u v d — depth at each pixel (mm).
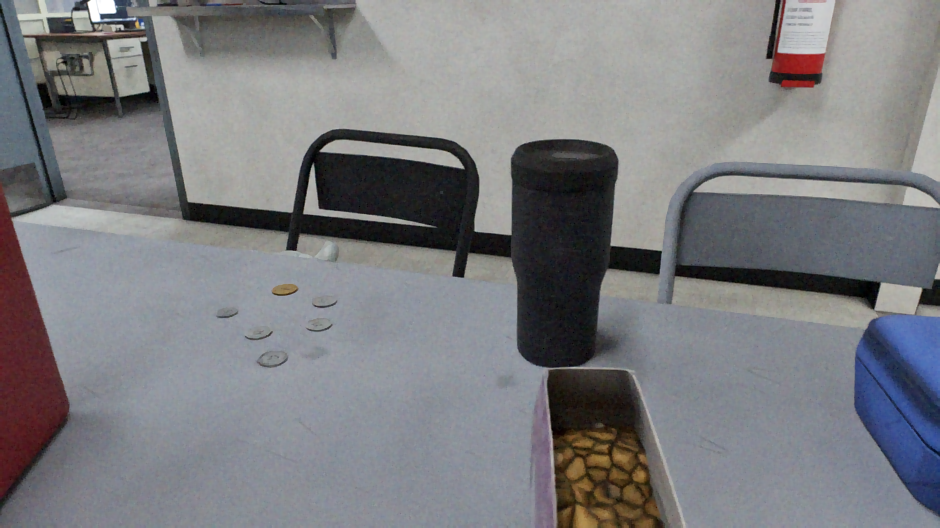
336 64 2600
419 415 463
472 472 407
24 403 411
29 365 419
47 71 6086
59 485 401
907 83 1996
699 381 499
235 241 2890
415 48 2467
